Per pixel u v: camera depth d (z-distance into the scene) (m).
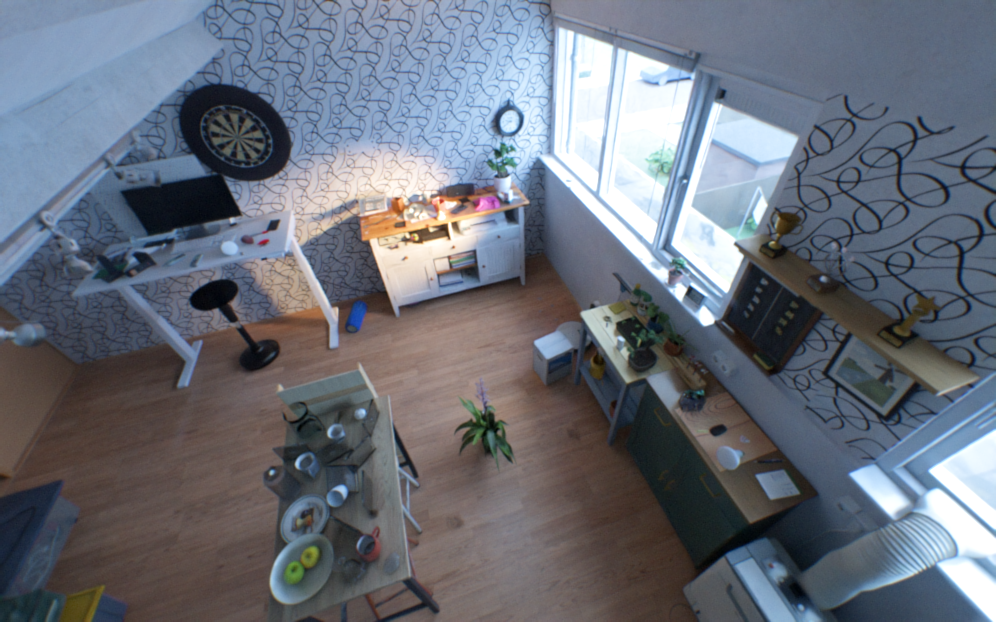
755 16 1.448
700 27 1.692
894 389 1.295
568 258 3.772
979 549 1.173
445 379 3.255
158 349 3.701
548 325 3.633
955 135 1.018
